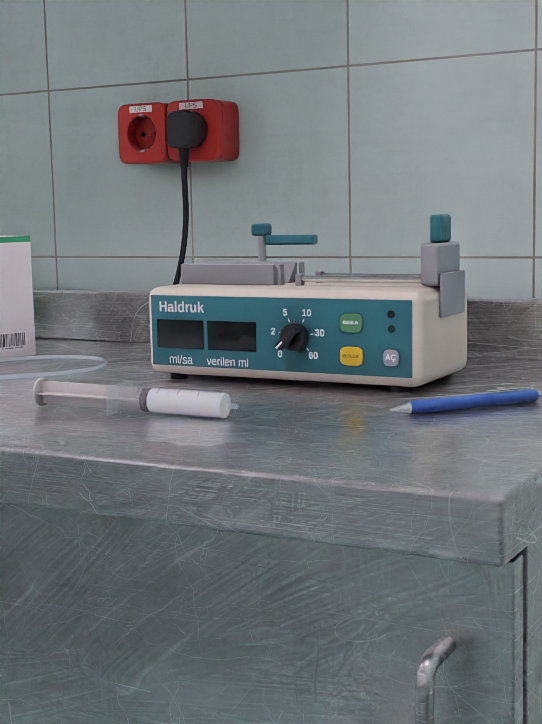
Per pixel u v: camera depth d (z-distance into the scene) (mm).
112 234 1428
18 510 843
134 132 1355
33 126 1465
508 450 752
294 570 739
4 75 1477
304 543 733
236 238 1346
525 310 1174
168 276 1397
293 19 1278
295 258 1312
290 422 866
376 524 674
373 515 674
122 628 811
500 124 1183
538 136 1166
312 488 691
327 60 1265
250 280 1092
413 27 1214
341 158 1271
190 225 1373
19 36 1458
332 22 1257
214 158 1294
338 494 683
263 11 1294
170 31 1354
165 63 1362
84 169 1436
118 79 1396
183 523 739
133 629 806
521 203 1183
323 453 755
